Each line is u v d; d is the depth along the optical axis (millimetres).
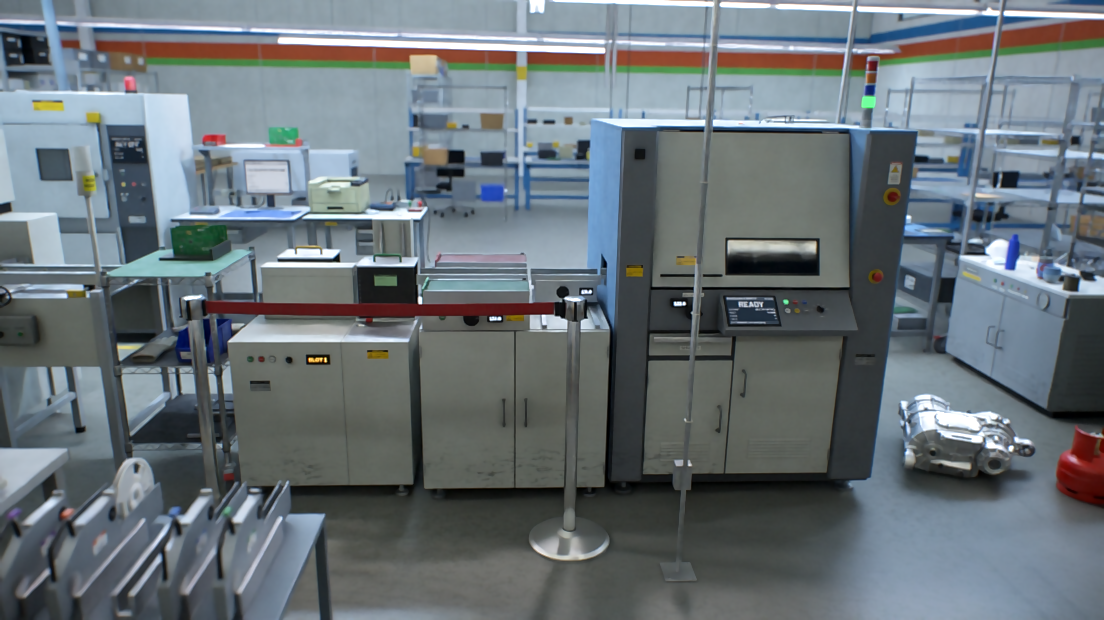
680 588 2923
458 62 17352
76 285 3741
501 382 3362
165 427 3628
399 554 3113
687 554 3143
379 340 3354
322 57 17189
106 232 5449
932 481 3781
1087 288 4490
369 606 2793
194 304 2867
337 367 3360
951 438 3722
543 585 2929
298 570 1684
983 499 3616
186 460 3881
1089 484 3572
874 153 3203
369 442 3460
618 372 3406
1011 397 4883
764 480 3604
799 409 3507
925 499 3608
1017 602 2871
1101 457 3633
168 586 1454
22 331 3392
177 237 3631
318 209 5719
